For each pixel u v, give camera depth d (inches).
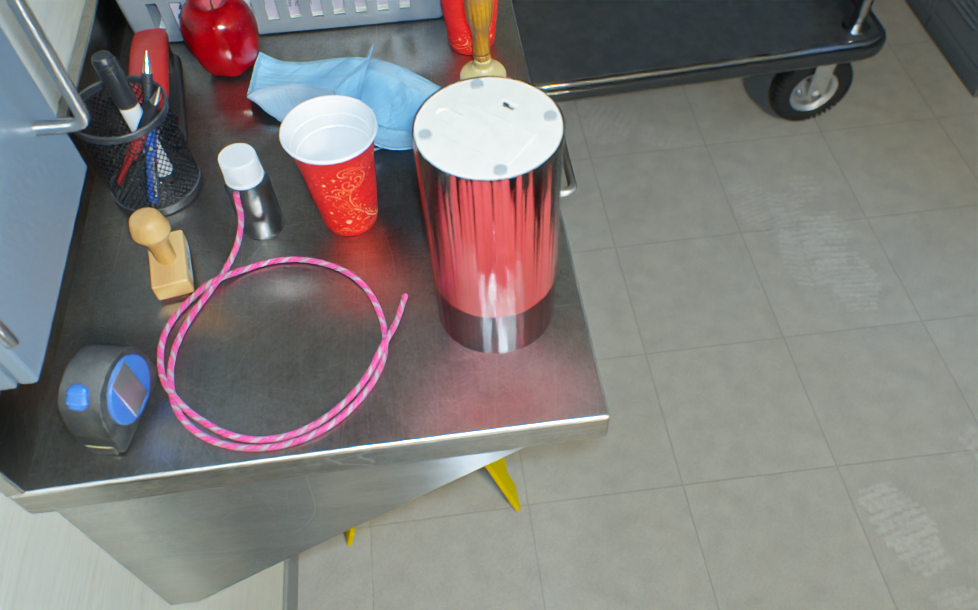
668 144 83.26
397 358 26.29
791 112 82.83
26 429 24.33
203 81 34.50
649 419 65.18
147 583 32.77
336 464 25.02
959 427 64.24
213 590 34.46
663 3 77.87
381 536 60.17
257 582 49.04
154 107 27.43
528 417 24.94
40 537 25.59
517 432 24.87
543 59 73.63
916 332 69.38
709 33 75.06
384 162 31.50
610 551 59.12
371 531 60.41
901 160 81.02
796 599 56.96
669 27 75.75
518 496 61.68
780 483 61.84
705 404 65.85
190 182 30.13
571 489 61.91
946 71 88.40
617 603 57.02
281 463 24.49
